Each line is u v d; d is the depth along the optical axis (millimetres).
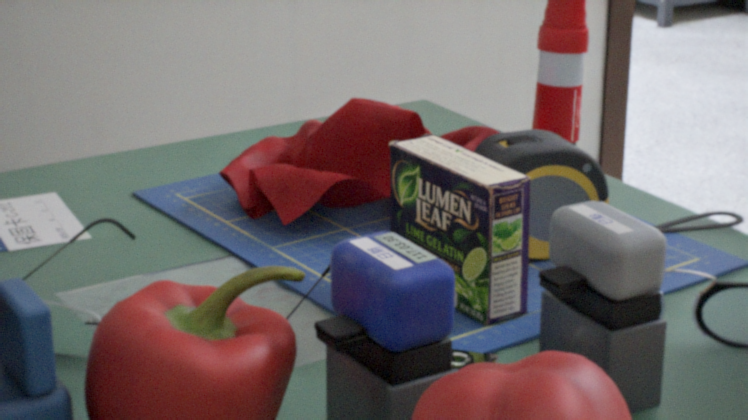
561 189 754
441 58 2037
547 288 600
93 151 1790
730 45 4837
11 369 528
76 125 1767
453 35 2036
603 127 2239
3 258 775
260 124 1909
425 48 2017
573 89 872
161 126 1831
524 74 2128
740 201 3360
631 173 3554
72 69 1742
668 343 675
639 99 4198
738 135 3859
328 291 727
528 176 674
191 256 778
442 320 536
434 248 708
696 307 667
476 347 665
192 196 863
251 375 523
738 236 807
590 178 757
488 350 662
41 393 517
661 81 4391
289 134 992
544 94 875
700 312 668
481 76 2086
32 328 507
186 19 1804
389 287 523
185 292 569
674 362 656
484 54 2077
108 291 733
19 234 808
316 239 795
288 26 1887
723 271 752
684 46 4823
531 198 749
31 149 1745
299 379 639
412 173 712
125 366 525
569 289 594
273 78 1898
